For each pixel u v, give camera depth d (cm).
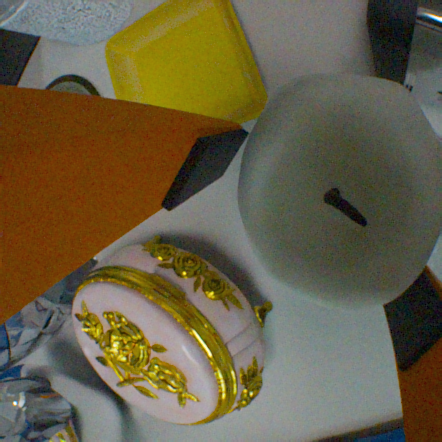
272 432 21.2
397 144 5.5
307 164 6.9
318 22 15.3
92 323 16.9
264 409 21.1
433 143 5.0
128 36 18.9
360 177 6.6
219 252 20.6
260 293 19.8
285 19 16.1
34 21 16.3
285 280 6.9
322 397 19.0
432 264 15.0
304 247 7.0
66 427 21.0
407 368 5.2
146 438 27.6
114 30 20.7
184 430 25.0
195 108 19.0
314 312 18.5
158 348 15.4
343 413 18.5
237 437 22.7
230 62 17.5
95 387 26.5
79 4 16.8
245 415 21.9
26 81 26.6
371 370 17.4
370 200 6.5
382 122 5.6
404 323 5.9
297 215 7.2
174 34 18.7
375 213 6.4
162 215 22.0
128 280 16.7
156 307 15.8
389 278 5.8
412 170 5.4
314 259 6.8
